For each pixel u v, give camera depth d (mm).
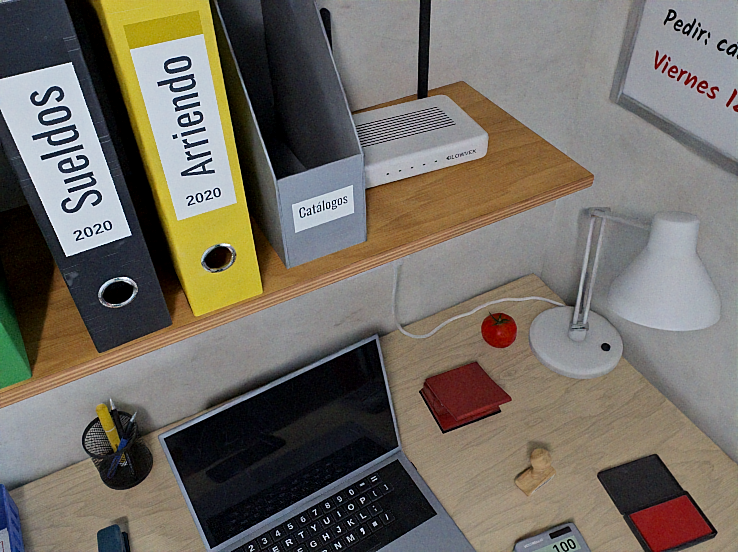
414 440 1092
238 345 1114
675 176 1015
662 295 791
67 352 615
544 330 1238
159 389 1087
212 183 561
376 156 783
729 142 898
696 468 1044
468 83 1008
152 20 458
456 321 1286
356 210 689
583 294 1180
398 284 1220
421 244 729
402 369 1202
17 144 464
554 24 1019
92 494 1033
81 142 487
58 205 507
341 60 878
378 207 767
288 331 1153
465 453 1072
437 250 1215
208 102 515
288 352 1187
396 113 856
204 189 561
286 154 847
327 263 698
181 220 570
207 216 579
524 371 1193
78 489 1039
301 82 730
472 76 1003
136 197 792
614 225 1175
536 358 1214
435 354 1226
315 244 690
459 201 773
